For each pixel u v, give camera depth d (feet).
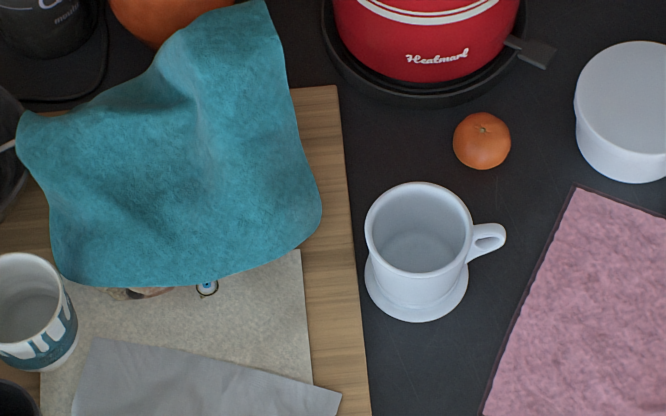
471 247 3.225
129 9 3.498
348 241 3.379
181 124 3.201
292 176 3.190
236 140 3.068
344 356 3.229
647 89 3.360
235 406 3.157
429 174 3.536
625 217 3.438
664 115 3.321
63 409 3.189
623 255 3.386
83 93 3.691
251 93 3.053
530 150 3.556
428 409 3.222
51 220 3.336
